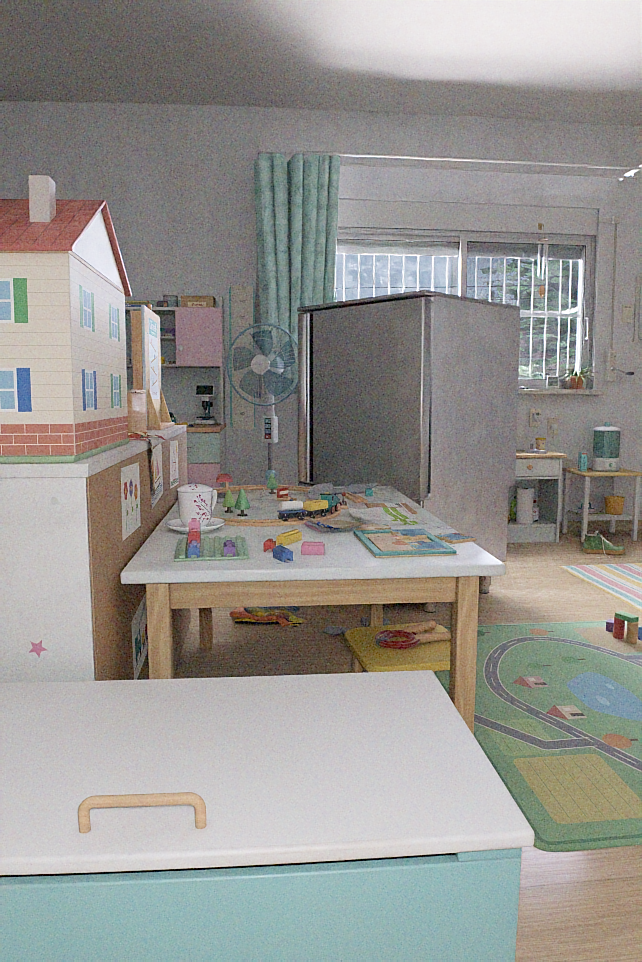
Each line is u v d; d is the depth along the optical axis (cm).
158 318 245.5
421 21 314.8
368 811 73.0
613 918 115.9
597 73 363.4
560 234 442.0
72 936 67.4
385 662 153.4
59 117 402.3
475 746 86.8
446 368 273.5
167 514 190.3
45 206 115.5
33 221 115.7
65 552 111.3
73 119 403.2
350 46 338.9
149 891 67.5
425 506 271.7
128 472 144.0
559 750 173.1
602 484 460.7
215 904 68.4
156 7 302.4
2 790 76.1
